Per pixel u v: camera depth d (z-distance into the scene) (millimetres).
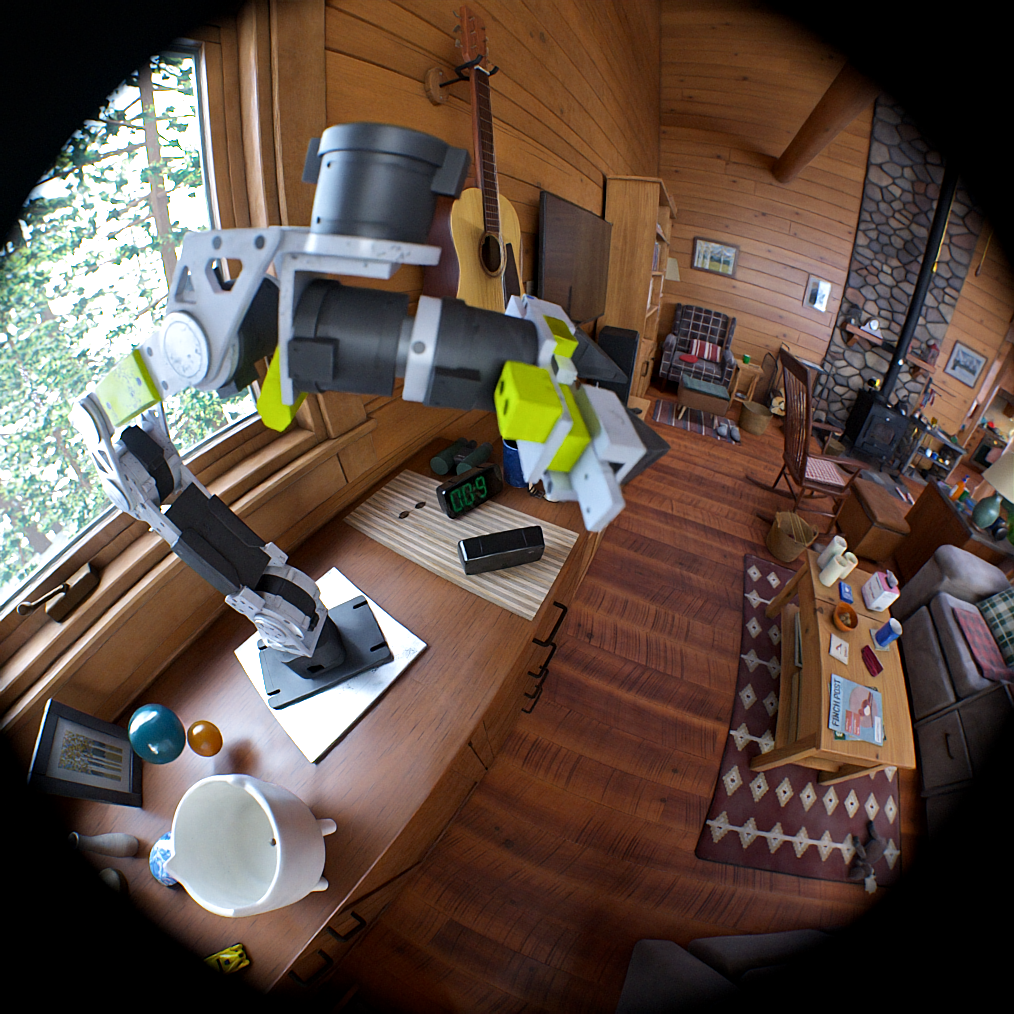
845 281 2132
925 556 1125
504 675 435
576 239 1129
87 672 216
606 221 1370
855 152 1182
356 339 134
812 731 627
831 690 650
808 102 1125
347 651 435
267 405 152
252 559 304
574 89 782
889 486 2228
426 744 354
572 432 143
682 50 1373
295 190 330
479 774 769
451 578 568
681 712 1082
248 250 92
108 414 137
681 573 1647
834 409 2970
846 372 2644
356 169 84
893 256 1559
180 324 105
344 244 99
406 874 493
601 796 864
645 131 1800
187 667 377
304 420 586
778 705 1002
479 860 693
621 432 141
